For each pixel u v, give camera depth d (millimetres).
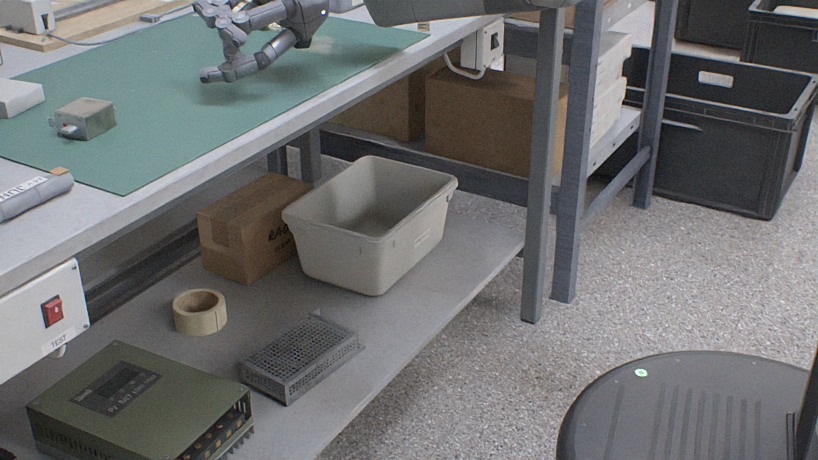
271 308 1905
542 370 2082
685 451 1474
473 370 2083
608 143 2444
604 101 2431
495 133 2256
